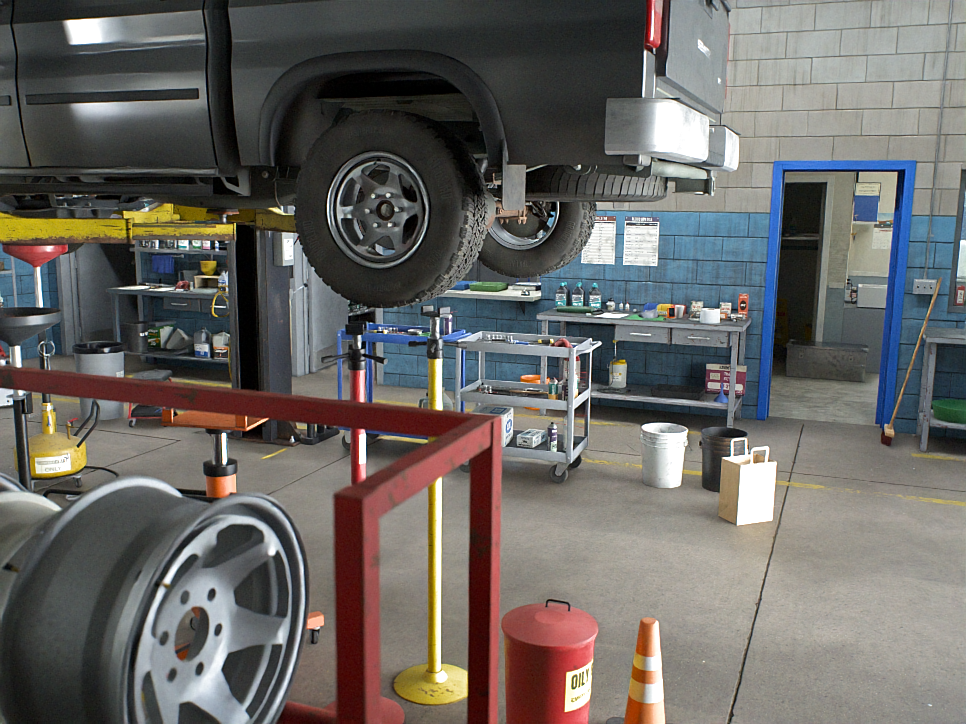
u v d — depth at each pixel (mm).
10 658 1321
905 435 7533
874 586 4550
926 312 7394
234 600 1558
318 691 3520
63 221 4340
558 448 6350
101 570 1332
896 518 5539
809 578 4637
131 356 10770
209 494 3515
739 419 7995
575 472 6395
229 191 4460
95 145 4198
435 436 1469
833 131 7430
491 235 5406
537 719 2996
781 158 7606
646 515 5537
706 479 6031
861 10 7220
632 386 8249
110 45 4062
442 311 3286
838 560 4876
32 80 4234
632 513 5570
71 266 10720
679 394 7747
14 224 4296
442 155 3589
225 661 1654
